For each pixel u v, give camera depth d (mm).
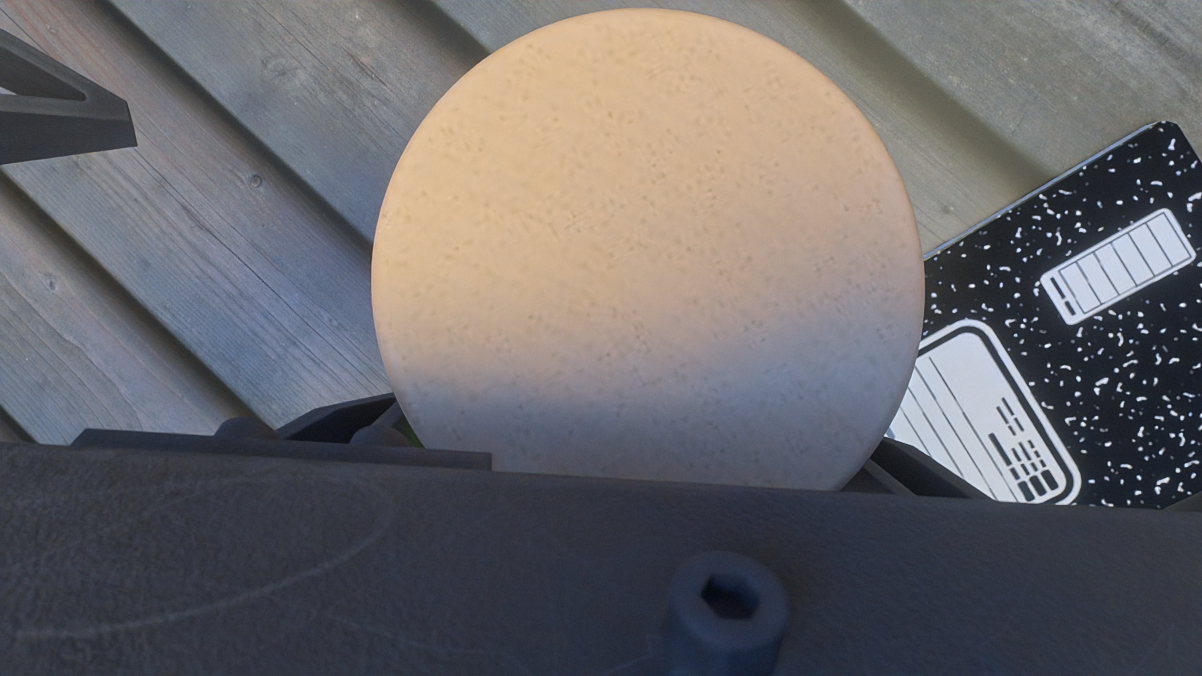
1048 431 375
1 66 105
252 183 460
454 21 422
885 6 376
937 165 381
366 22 432
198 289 477
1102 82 361
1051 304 368
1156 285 357
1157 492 369
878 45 379
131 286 487
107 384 501
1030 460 379
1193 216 351
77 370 504
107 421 505
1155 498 369
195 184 468
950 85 375
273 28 444
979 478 385
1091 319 365
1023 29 365
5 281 507
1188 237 352
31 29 478
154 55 462
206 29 453
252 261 467
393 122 437
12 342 512
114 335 495
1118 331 363
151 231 479
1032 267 367
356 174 445
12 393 518
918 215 386
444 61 426
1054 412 374
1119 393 367
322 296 460
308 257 459
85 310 497
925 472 90
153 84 465
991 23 368
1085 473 374
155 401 495
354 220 449
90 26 469
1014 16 365
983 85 372
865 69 382
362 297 455
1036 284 368
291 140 451
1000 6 366
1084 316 365
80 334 500
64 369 506
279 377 474
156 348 489
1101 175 356
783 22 387
